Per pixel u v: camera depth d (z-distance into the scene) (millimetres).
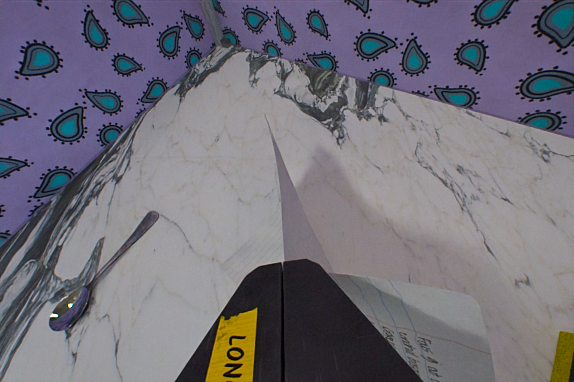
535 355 251
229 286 320
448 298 75
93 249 369
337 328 66
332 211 352
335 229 339
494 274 290
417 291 81
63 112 385
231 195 384
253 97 485
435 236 318
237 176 400
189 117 480
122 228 380
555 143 360
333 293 79
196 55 550
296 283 86
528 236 305
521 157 356
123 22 402
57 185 422
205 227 364
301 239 207
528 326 263
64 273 356
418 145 387
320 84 480
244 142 433
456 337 87
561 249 294
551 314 266
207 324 301
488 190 339
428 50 366
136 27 422
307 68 507
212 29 549
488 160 360
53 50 344
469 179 350
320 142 413
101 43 389
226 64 546
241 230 355
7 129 339
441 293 75
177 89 525
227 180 399
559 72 307
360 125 420
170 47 490
